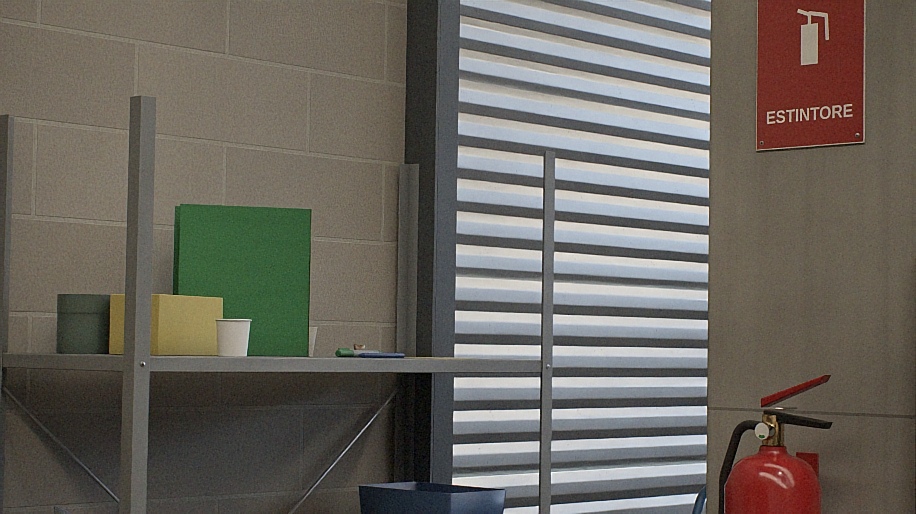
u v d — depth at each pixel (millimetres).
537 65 4833
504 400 4658
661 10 5225
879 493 2724
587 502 4883
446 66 4466
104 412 3839
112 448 3851
